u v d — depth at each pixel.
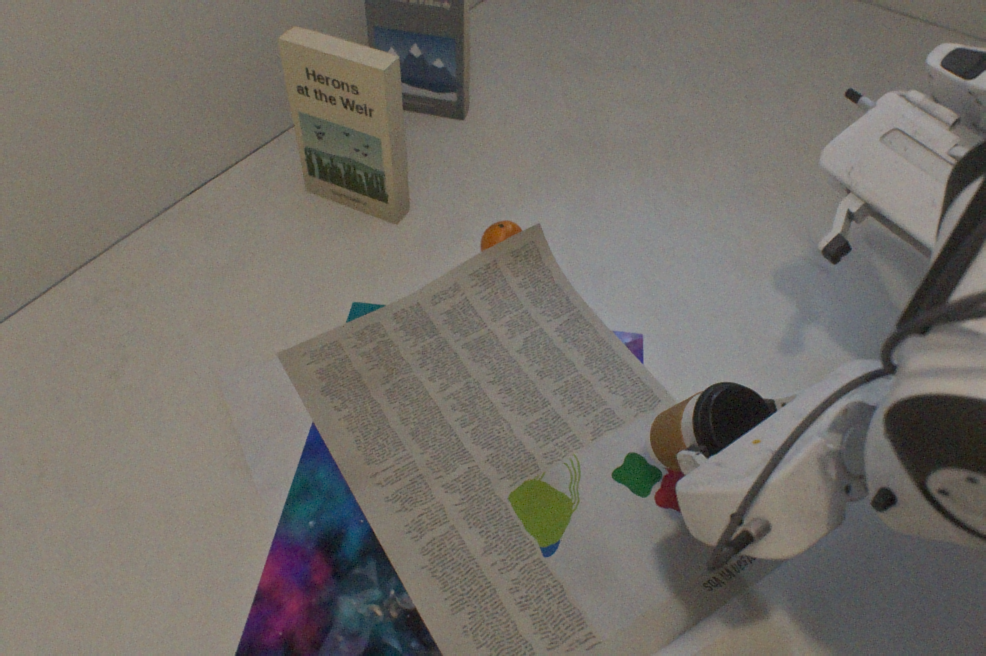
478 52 1.170
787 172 0.991
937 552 0.649
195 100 0.882
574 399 0.745
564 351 0.785
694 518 0.479
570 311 0.820
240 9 0.878
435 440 0.711
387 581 0.623
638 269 0.868
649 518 0.664
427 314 0.813
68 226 0.815
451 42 0.972
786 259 0.884
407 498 0.671
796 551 0.444
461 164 0.988
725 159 1.007
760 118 1.071
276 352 0.777
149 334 0.789
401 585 0.621
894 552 0.649
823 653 0.592
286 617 0.602
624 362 0.777
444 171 0.978
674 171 0.988
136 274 0.845
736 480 0.453
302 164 0.914
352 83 0.792
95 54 0.754
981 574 0.636
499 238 0.829
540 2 1.280
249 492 0.674
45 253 0.805
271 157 0.988
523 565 0.634
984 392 0.296
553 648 0.590
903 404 0.325
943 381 0.310
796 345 0.799
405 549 0.640
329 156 0.883
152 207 0.898
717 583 0.628
